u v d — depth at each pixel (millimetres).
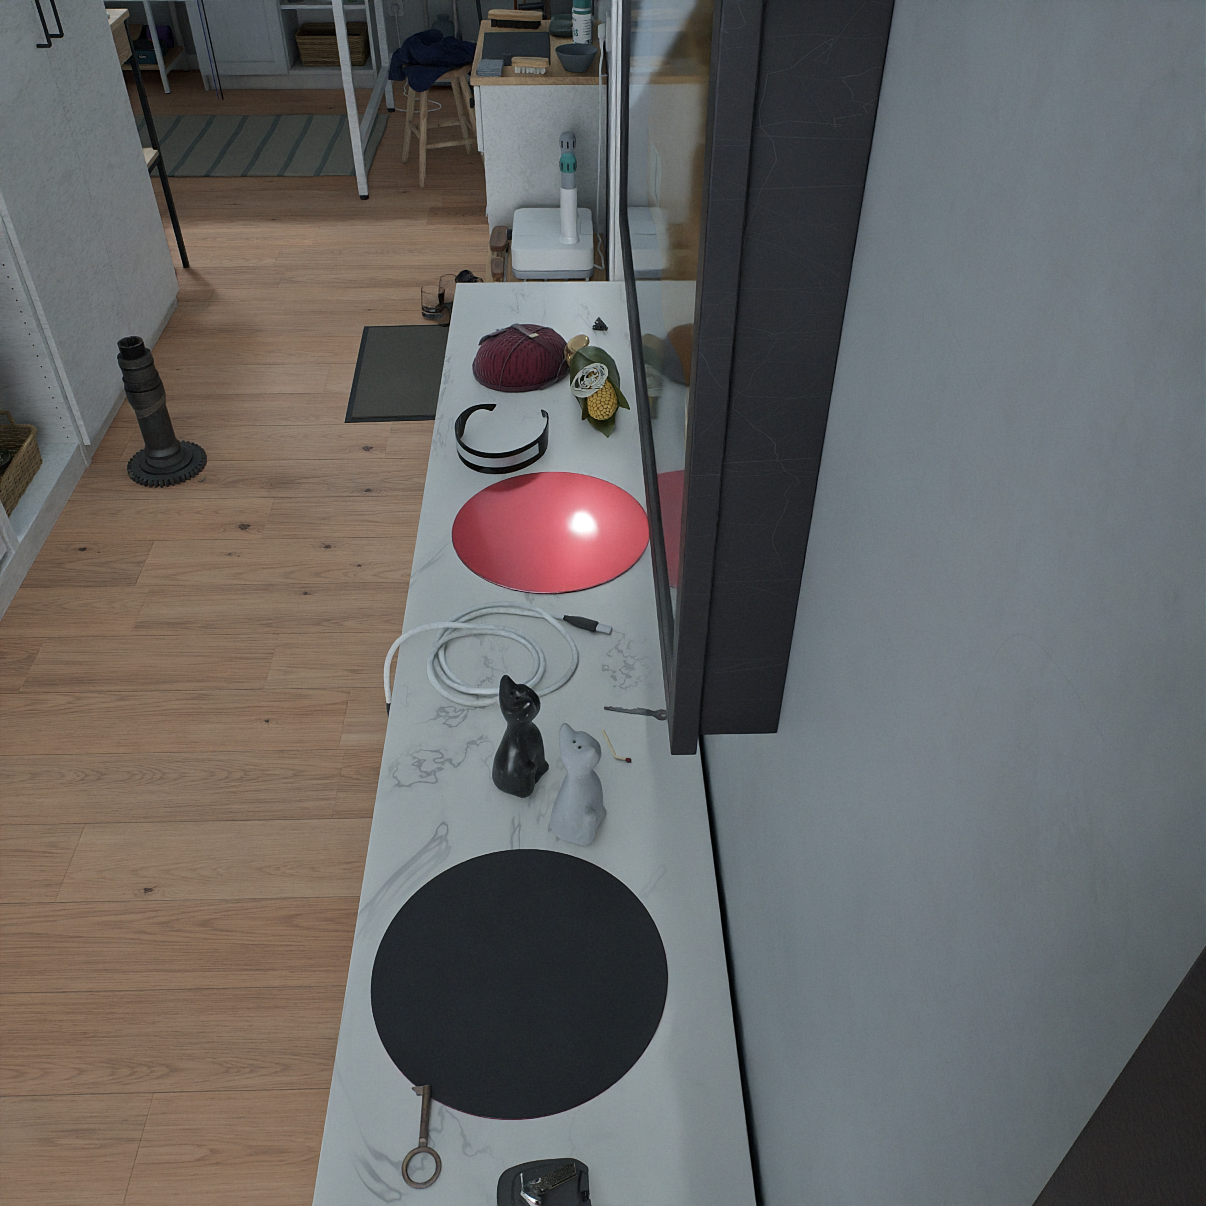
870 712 437
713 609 576
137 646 2656
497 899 873
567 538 1216
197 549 2934
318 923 2093
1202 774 205
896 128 391
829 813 511
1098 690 246
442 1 5887
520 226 3195
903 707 393
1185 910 212
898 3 386
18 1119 1818
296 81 5793
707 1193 712
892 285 398
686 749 636
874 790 433
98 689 2549
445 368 1497
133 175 3533
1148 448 223
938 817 357
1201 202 203
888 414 406
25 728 2459
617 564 1183
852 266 454
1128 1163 108
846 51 399
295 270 4194
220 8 5520
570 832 902
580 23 3134
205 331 3833
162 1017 1951
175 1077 1871
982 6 308
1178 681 213
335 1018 1951
